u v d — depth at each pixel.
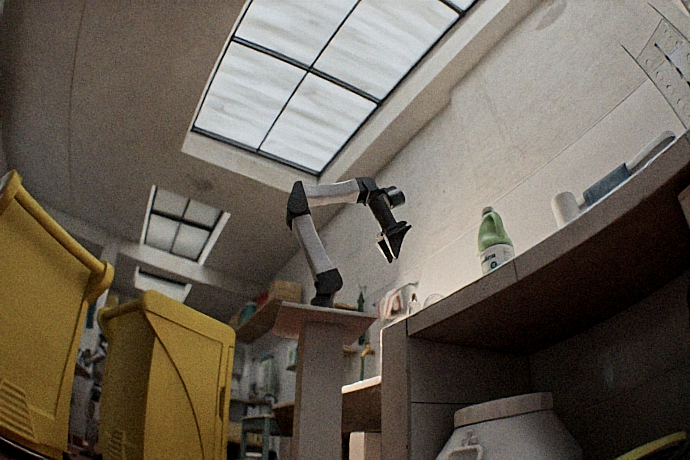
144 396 1.626
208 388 1.964
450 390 1.034
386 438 0.952
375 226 2.924
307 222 1.155
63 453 1.062
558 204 0.825
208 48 2.216
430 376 1.024
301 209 1.158
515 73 1.913
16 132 2.589
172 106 2.599
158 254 4.277
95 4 1.761
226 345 2.194
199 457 1.699
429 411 0.957
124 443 1.544
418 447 0.876
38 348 1.162
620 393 0.882
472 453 0.683
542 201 1.530
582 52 1.466
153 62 2.258
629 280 0.817
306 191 1.216
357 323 0.962
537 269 0.747
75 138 2.777
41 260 1.301
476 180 1.984
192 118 2.708
